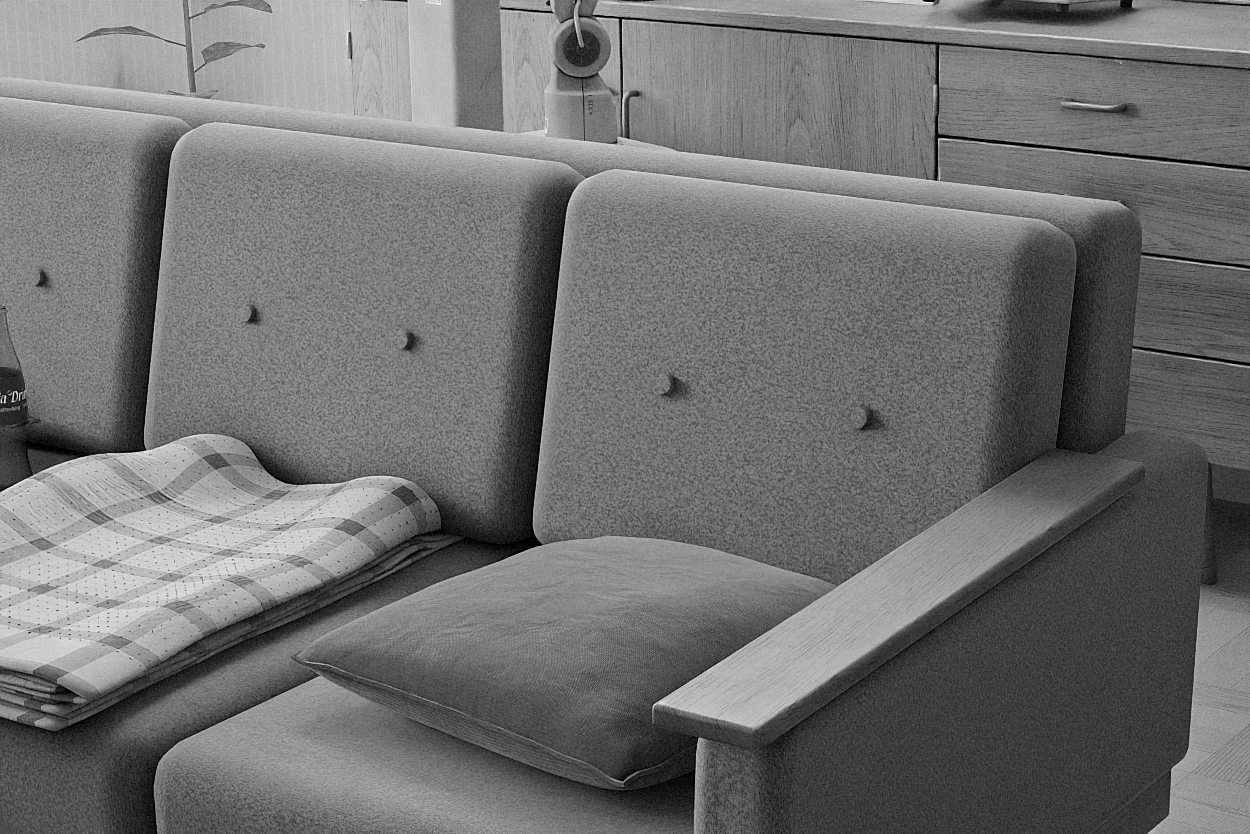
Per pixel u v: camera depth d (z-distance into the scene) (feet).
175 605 8.084
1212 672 11.628
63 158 10.019
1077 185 12.325
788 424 8.275
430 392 9.059
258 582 8.321
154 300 9.897
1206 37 12.063
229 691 7.951
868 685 6.695
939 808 7.092
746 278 8.351
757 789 6.429
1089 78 12.161
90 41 16.629
